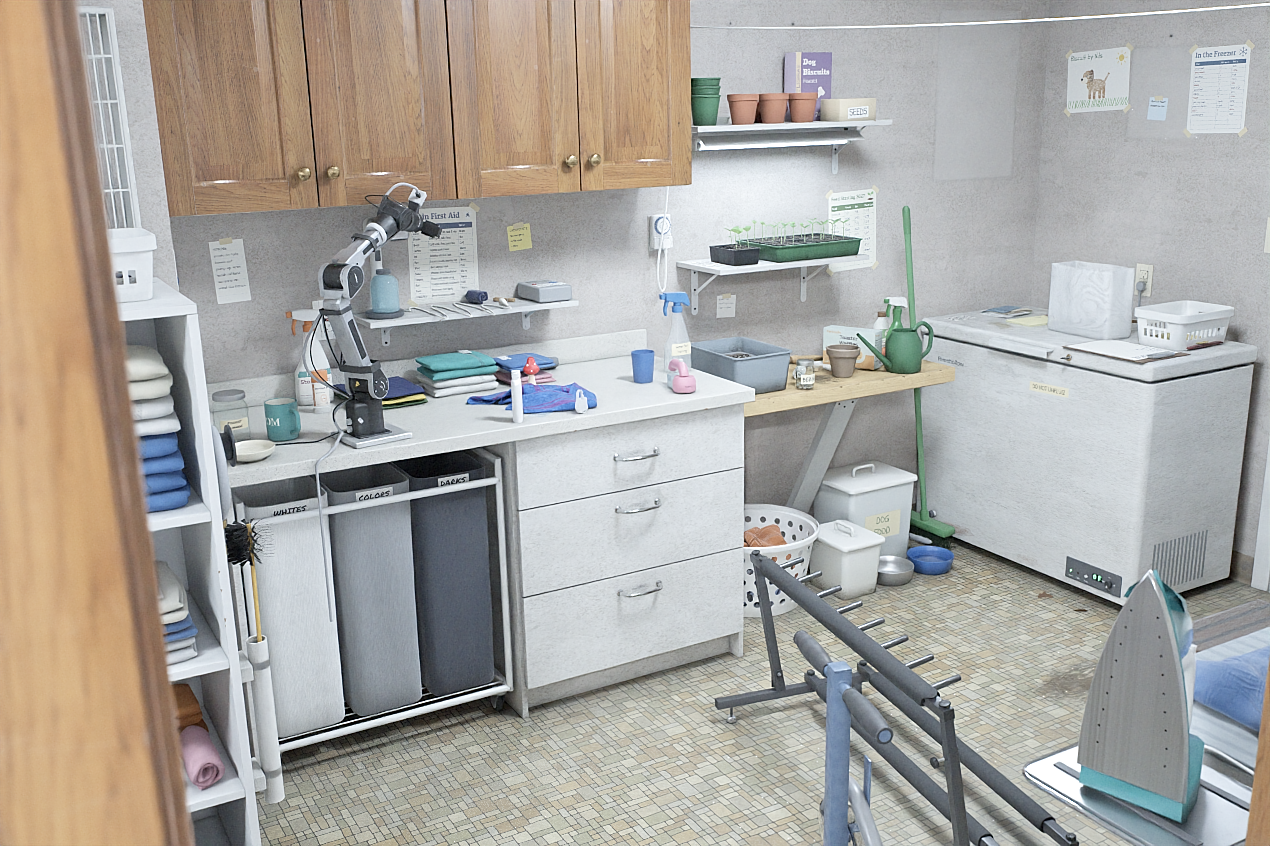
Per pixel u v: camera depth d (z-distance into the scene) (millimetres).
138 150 2543
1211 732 1530
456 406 3408
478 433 3133
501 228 3732
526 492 3270
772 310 4309
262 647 2512
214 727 2765
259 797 3085
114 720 439
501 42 3271
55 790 432
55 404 405
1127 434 3902
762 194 4178
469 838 2895
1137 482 3901
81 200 407
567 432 3291
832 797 1977
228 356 3413
